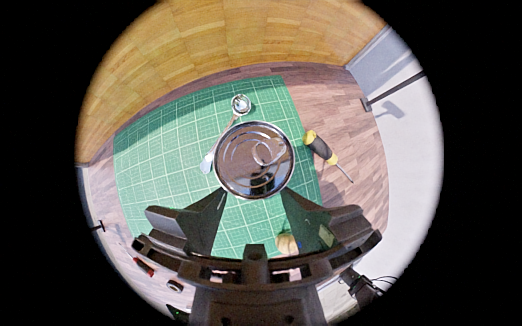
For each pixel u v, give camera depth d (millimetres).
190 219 51
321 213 52
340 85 285
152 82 158
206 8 68
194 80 230
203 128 219
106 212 139
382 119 401
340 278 191
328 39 177
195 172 208
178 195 198
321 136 251
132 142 190
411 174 255
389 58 182
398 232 285
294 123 242
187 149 211
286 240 177
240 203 213
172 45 108
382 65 247
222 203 100
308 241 60
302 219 71
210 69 220
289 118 242
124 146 184
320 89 269
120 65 62
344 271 196
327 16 100
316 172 240
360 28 103
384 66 239
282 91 248
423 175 172
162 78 167
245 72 247
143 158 193
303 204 76
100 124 110
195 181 207
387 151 419
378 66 273
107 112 111
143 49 75
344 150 257
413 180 240
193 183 206
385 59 208
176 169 204
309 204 75
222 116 226
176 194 198
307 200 82
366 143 274
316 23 128
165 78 173
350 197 247
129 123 194
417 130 191
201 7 62
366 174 262
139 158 191
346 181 249
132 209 170
